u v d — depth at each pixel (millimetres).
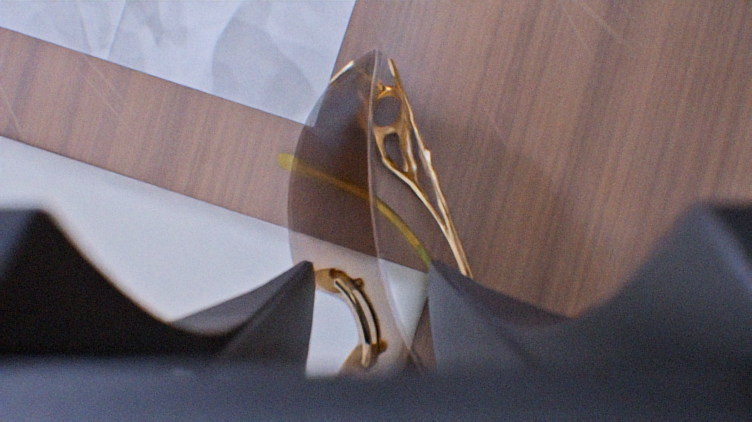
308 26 185
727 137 182
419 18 184
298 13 185
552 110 183
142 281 186
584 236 183
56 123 187
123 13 186
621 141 183
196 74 185
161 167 186
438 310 128
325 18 185
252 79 185
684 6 182
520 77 183
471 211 184
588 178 183
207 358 64
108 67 186
